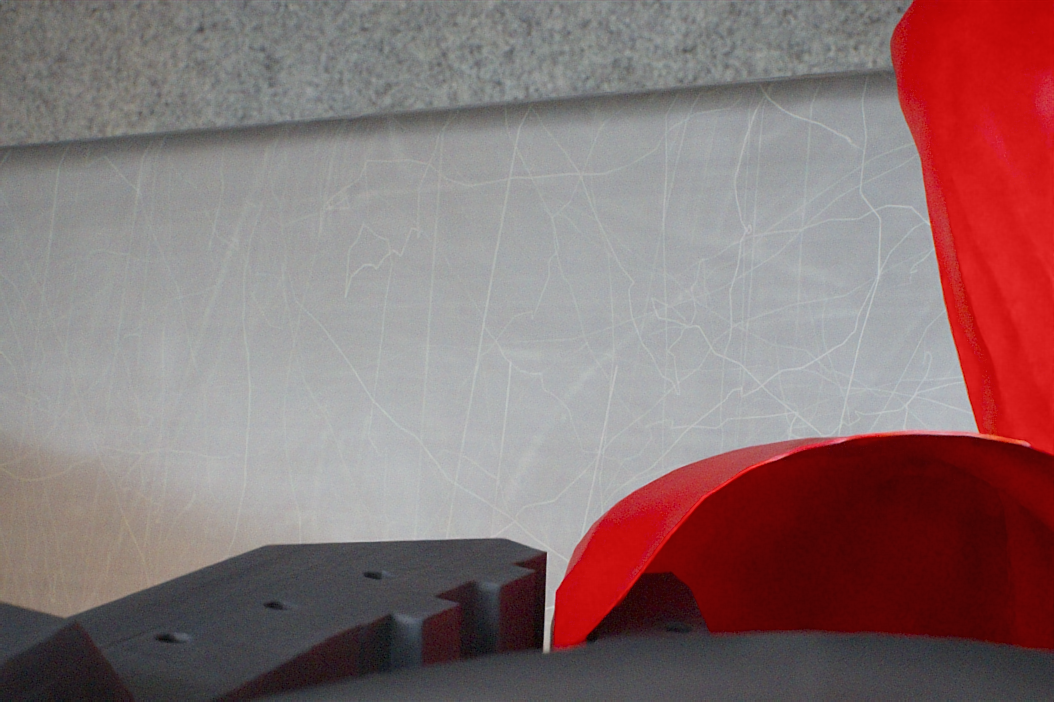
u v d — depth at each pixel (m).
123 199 0.470
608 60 1.656
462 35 1.739
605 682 0.097
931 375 0.358
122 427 0.467
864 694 0.099
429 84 1.757
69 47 2.007
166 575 0.457
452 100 1.742
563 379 0.400
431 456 0.418
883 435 0.183
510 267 0.409
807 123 0.373
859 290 0.366
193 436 0.455
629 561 0.193
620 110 0.397
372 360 0.427
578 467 0.398
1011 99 0.304
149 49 1.945
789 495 0.240
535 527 0.403
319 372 0.435
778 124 0.376
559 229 0.402
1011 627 0.267
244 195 0.449
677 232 0.387
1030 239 0.304
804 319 0.372
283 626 0.187
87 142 0.480
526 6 1.704
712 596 0.243
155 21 1.943
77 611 0.473
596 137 0.399
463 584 0.199
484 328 0.412
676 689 0.097
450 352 0.416
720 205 0.383
